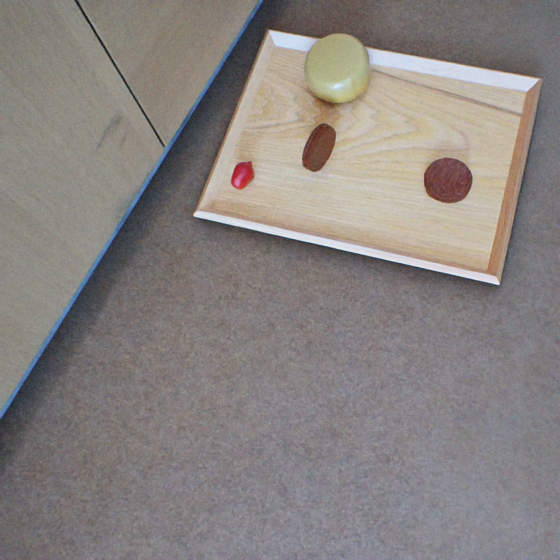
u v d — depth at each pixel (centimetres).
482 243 77.4
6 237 57.7
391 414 72.0
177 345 76.0
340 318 76.2
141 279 79.2
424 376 73.4
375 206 79.9
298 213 80.0
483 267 76.4
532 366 73.2
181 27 70.1
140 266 79.8
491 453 70.1
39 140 56.9
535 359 73.4
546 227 79.1
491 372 73.2
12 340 63.9
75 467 71.7
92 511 69.9
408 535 67.6
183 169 84.4
